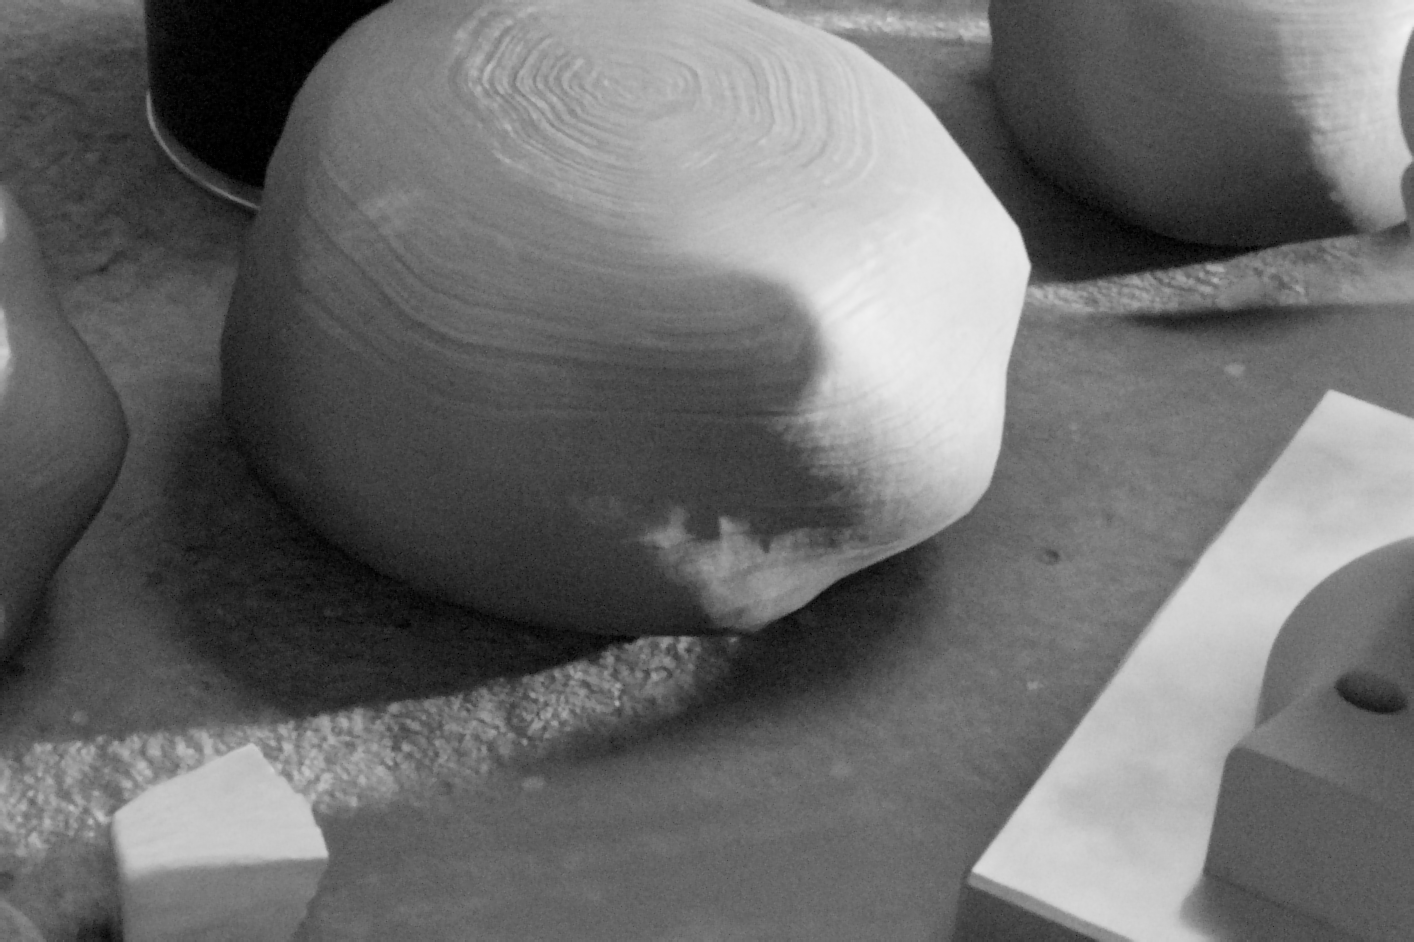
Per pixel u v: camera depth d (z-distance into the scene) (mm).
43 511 536
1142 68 654
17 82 712
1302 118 642
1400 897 500
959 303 559
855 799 554
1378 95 645
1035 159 687
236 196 677
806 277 537
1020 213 691
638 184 541
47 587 585
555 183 541
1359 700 523
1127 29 655
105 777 549
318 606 585
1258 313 667
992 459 571
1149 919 510
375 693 568
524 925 527
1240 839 510
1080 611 594
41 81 713
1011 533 610
